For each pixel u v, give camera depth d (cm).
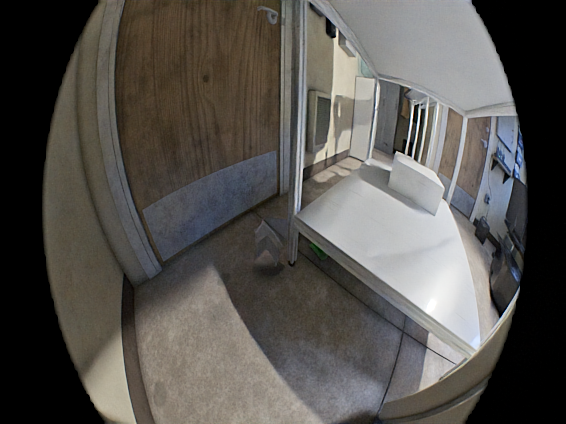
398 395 18.0
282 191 108.4
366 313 44.3
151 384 16.1
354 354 34.1
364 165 97.0
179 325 37.2
